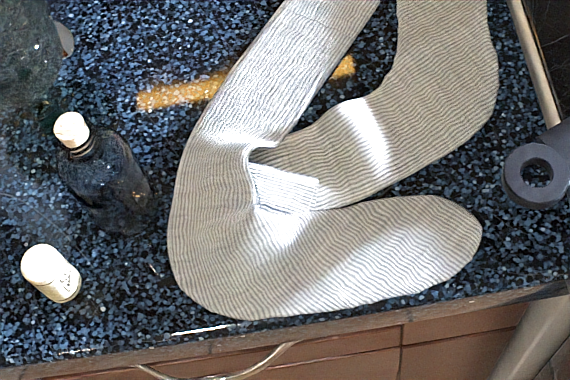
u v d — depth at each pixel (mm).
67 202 487
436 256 438
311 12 515
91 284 463
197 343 450
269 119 487
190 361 598
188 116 500
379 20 511
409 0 509
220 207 457
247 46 516
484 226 446
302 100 490
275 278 441
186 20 531
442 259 437
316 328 451
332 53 501
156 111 505
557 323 560
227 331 443
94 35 536
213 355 597
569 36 487
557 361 622
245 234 433
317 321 441
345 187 463
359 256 445
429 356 678
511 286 433
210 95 504
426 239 442
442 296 435
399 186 463
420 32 496
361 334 589
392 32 506
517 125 468
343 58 503
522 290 438
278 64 503
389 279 437
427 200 453
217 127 489
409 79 486
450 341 640
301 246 447
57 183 494
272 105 491
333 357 645
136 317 452
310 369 665
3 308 464
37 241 479
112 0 546
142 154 494
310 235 451
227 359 603
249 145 457
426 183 461
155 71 517
